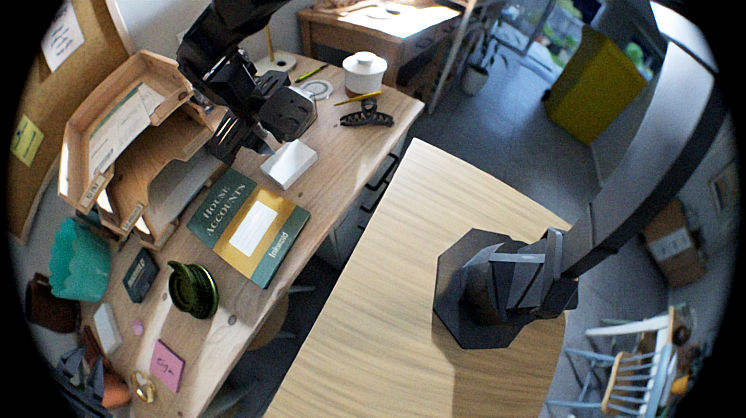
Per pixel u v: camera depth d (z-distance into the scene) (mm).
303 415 198
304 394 215
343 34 625
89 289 164
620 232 79
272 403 199
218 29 99
